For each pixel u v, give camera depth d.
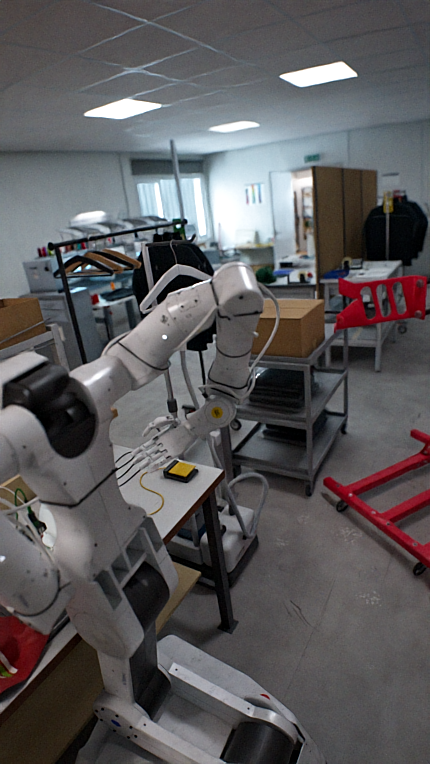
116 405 4.119
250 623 1.810
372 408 3.443
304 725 1.385
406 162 7.069
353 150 7.416
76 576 0.765
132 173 7.132
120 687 0.986
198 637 1.776
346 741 1.312
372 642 1.643
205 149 7.969
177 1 1.933
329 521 2.329
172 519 1.306
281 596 1.920
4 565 0.596
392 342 4.784
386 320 2.269
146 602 0.856
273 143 8.062
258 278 4.374
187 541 2.046
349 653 1.616
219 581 1.681
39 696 1.333
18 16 1.797
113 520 0.818
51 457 0.696
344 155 7.527
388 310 6.005
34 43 2.158
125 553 0.843
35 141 4.864
